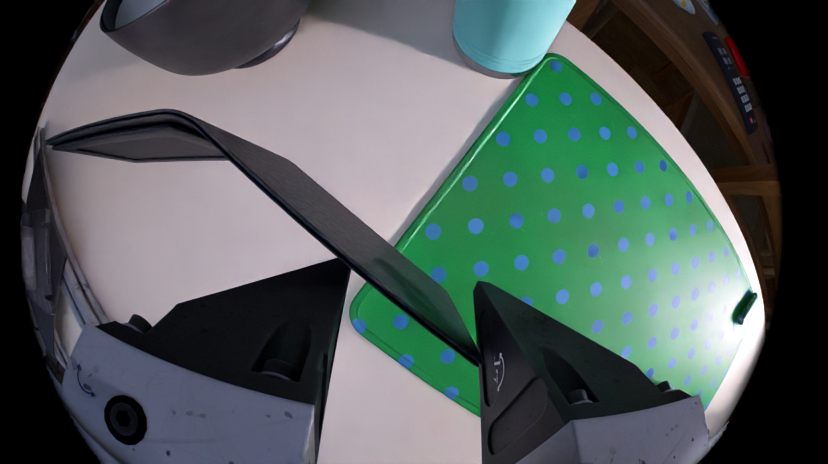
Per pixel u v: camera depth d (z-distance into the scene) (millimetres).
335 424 248
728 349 228
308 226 85
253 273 256
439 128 254
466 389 243
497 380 77
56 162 279
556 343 74
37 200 241
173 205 263
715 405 225
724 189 363
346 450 247
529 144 249
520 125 250
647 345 236
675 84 994
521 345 72
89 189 271
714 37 288
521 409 63
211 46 168
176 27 135
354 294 252
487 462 68
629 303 240
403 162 254
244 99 263
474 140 253
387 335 248
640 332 238
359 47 260
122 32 118
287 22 196
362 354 250
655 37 401
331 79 260
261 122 261
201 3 129
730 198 371
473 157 251
